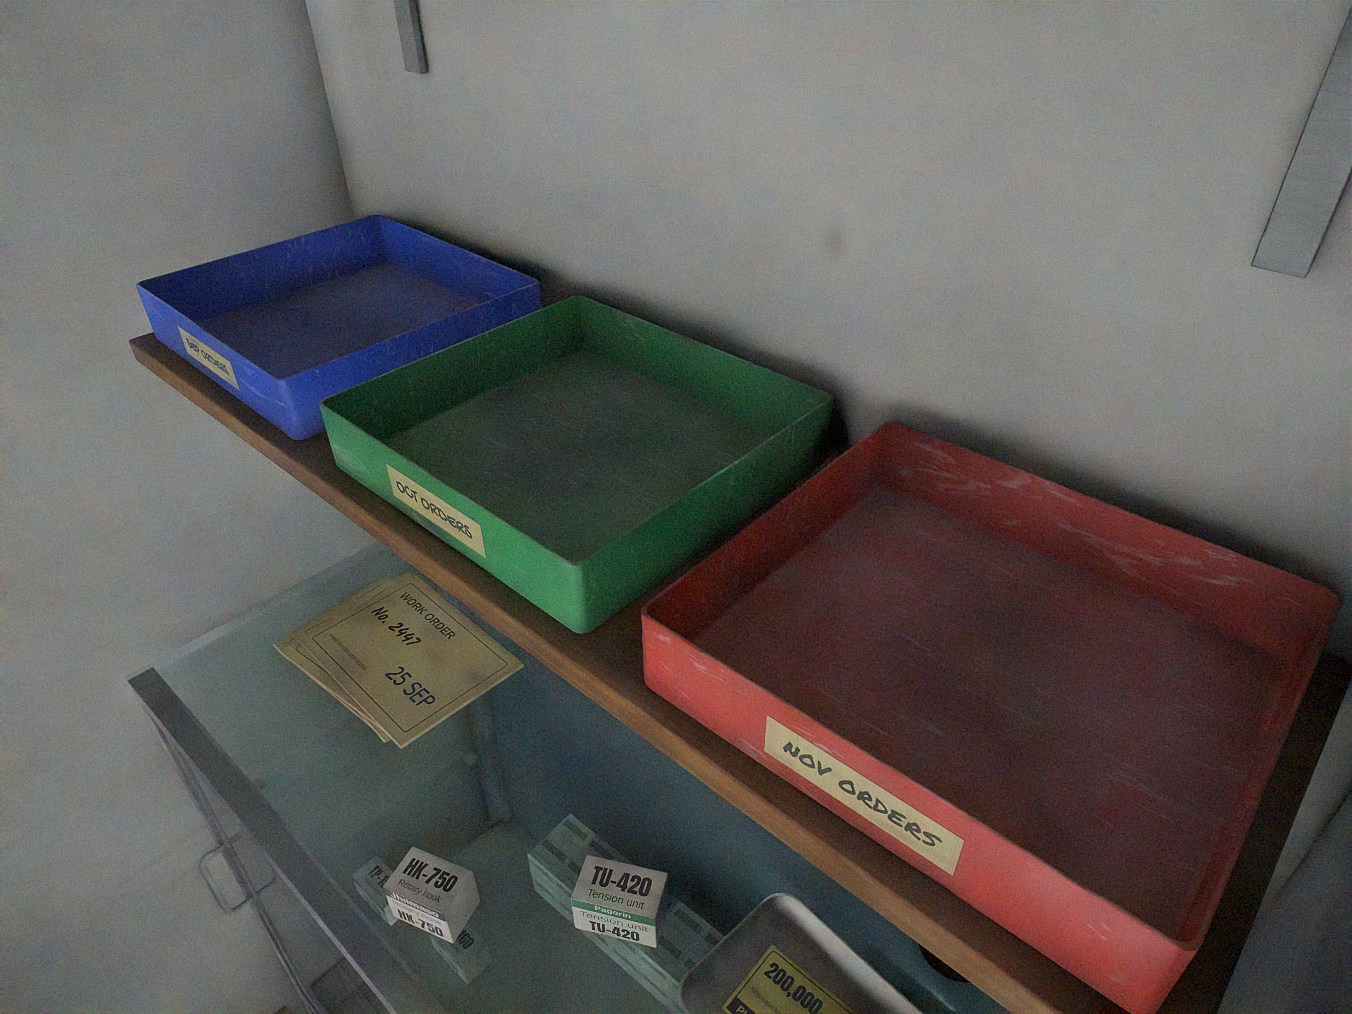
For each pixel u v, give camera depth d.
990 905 0.374
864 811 0.402
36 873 1.067
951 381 0.595
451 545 0.579
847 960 0.707
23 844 1.040
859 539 0.583
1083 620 0.522
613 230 0.751
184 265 0.920
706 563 0.486
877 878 0.396
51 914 1.104
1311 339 0.444
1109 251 0.490
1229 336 0.469
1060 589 0.543
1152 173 0.459
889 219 0.572
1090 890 0.333
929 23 0.500
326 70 0.937
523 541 0.508
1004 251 0.530
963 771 0.438
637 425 0.699
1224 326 0.468
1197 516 0.524
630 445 0.676
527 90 0.745
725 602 0.522
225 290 0.860
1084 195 0.486
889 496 0.621
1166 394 0.504
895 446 0.609
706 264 0.697
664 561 0.547
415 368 0.677
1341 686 0.484
